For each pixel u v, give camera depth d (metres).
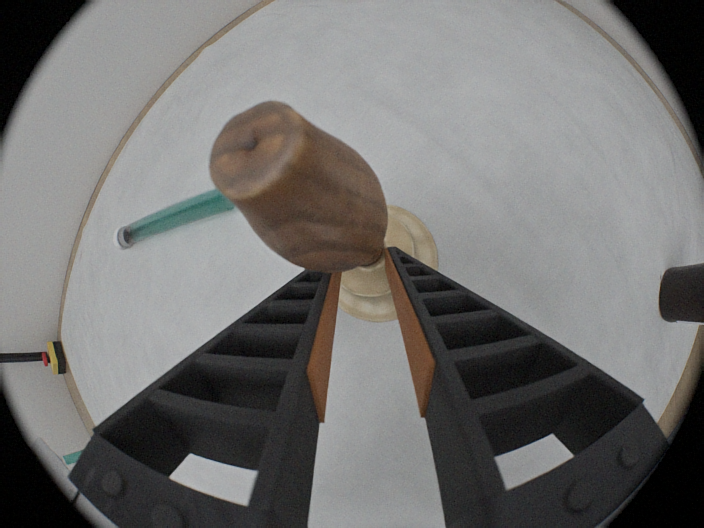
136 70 0.214
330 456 0.173
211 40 0.269
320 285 0.074
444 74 0.184
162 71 0.258
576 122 0.153
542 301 0.150
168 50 0.232
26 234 0.167
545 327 0.150
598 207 0.145
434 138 0.179
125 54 0.172
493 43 0.176
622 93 0.130
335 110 0.199
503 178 0.168
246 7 0.258
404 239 0.124
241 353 0.054
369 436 0.167
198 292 0.210
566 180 0.155
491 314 0.050
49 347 0.270
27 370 0.182
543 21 0.161
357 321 0.180
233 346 0.052
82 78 0.132
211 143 0.226
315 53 0.214
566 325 0.142
